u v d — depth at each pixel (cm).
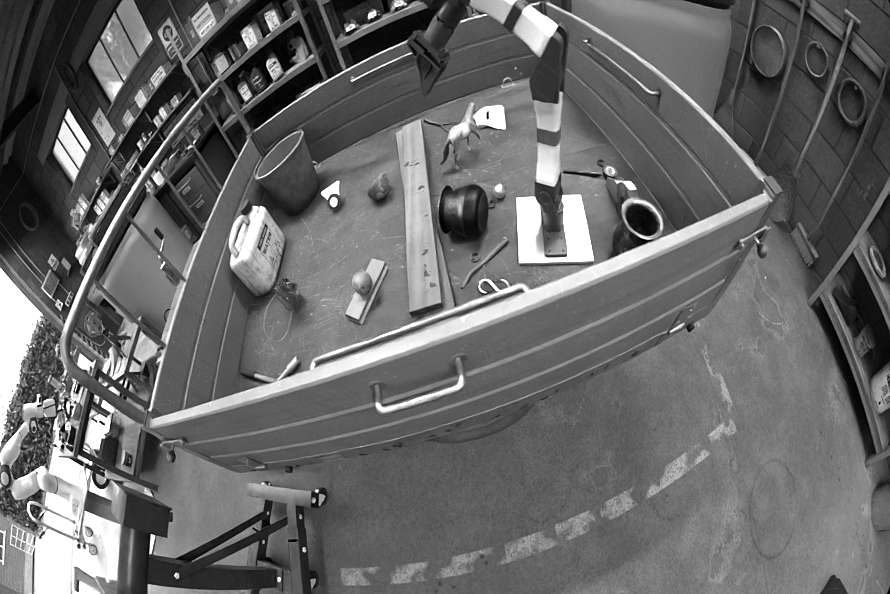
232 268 92.6
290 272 107.1
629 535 78.5
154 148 213.5
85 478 77.3
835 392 51.0
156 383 54.5
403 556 97.4
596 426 101.8
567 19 93.8
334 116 129.6
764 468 63.2
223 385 81.6
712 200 51.9
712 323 101.0
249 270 94.6
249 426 50.0
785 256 94.9
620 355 61.2
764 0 63.7
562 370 57.1
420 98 133.3
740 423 77.1
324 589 94.9
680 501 76.1
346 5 199.8
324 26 207.2
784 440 62.2
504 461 106.4
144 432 139.4
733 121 132.3
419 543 98.8
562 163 95.4
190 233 253.9
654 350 106.8
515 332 41.3
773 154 102.0
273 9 160.7
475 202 78.8
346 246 104.0
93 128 152.6
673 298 47.4
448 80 129.2
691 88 86.7
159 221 176.0
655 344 63.9
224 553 66.5
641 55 91.2
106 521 128.8
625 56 69.5
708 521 67.3
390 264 93.4
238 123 240.8
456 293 81.5
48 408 61.4
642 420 96.2
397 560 97.0
